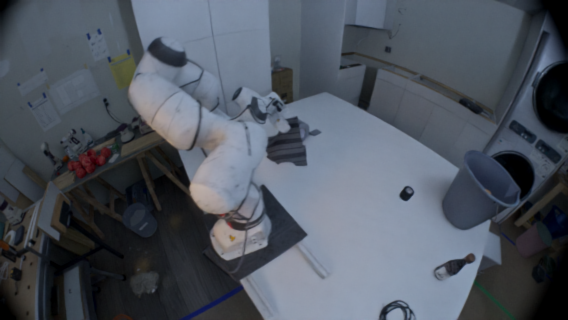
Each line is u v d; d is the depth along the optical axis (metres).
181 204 1.692
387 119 2.289
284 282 0.529
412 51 2.014
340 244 0.616
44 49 0.650
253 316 0.993
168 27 0.810
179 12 0.794
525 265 0.738
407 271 0.503
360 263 0.555
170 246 1.364
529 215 0.926
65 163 1.073
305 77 2.342
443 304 0.380
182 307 1.005
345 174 0.867
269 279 0.538
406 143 1.028
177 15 0.798
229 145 0.386
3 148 0.605
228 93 1.296
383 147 1.005
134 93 0.314
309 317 0.440
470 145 1.432
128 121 1.443
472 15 1.113
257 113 0.675
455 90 1.716
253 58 1.248
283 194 0.797
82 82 0.999
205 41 0.985
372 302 0.449
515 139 0.876
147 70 0.363
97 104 1.175
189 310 0.995
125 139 1.202
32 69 0.642
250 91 0.723
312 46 1.990
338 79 1.960
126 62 1.171
